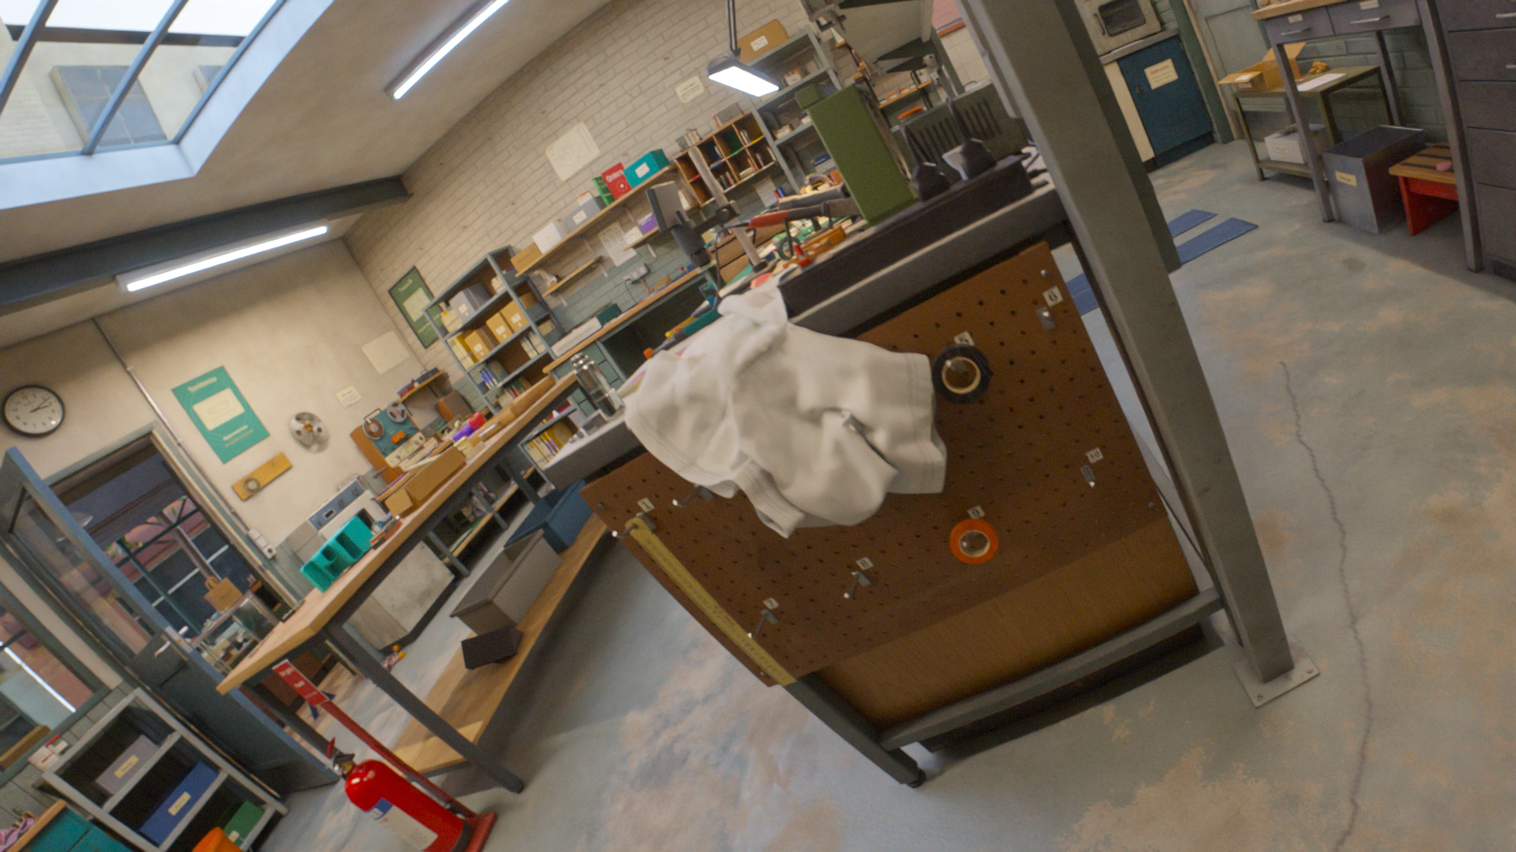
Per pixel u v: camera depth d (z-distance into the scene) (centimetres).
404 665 242.0
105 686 106.1
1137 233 56.3
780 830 95.8
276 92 166.1
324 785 158.4
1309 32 171.1
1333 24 158.5
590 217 376.4
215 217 189.5
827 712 84.9
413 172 350.9
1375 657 82.1
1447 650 76.6
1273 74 245.7
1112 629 93.2
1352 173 194.1
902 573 74.3
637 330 427.6
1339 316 166.6
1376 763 68.2
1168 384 62.8
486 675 152.7
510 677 146.9
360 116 240.5
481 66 301.6
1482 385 117.3
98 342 146.9
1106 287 59.3
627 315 369.7
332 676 284.0
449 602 299.5
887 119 413.2
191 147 150.1
